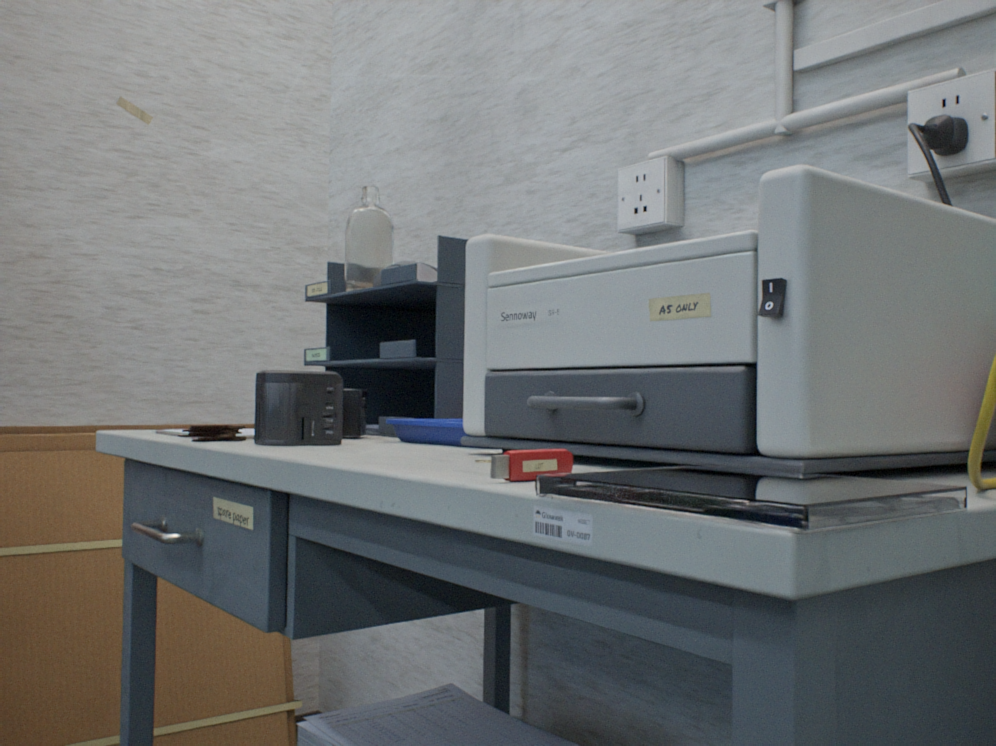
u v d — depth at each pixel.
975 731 0.453
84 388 1.653
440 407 0.977
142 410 1.715
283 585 0.714
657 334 0.555
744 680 0.366
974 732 0.452
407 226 1.700
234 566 0.758
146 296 1.723
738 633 0.369
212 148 1.804
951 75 0.876
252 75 1.857
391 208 1.748
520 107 1.442
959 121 0.848
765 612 0.359
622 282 0.580
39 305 1.610
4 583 1.463
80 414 1.649
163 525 0.896
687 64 1.170
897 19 0.931
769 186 0.494
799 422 0.477
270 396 0.785
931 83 0.892
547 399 0.590
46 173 1.620
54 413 1.622
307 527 0.688
